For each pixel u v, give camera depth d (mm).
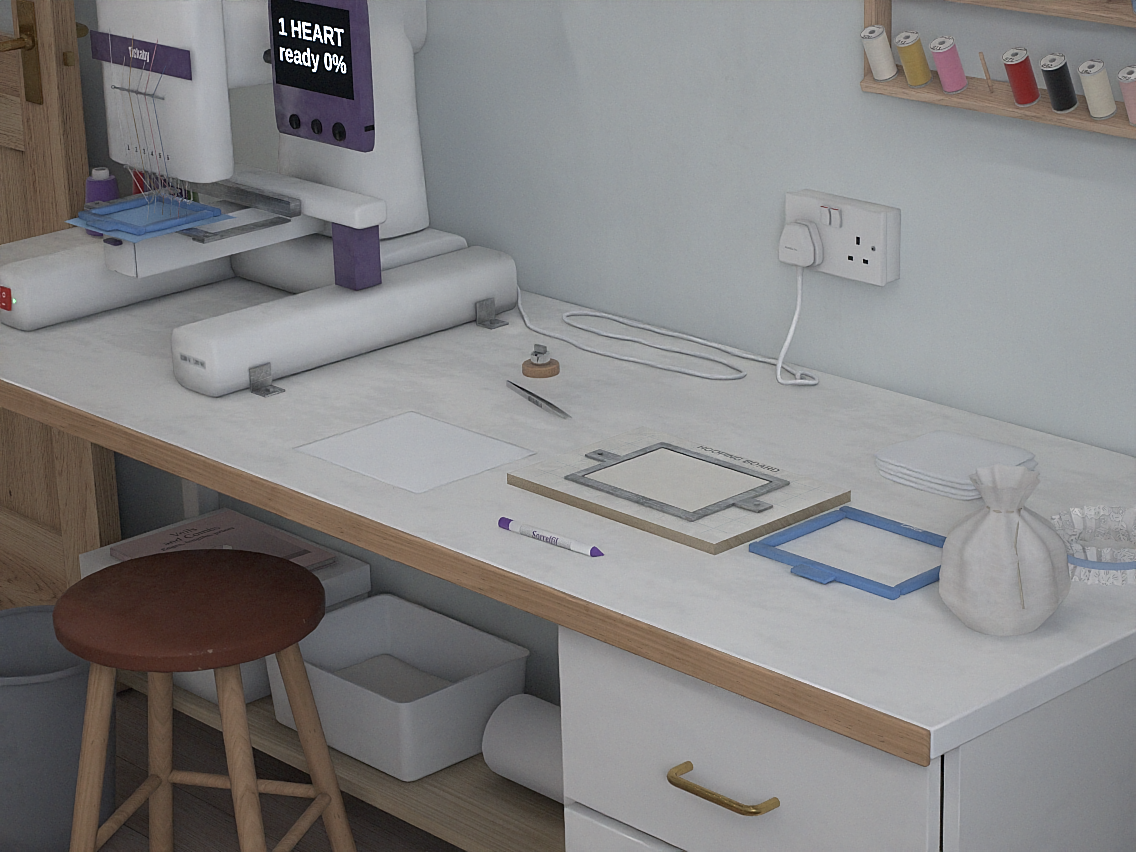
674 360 3321
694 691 2607
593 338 3414
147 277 3602
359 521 2861
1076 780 2536
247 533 4046
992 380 3094
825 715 2427
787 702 2458
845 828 2502
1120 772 2584
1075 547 2637
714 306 3388
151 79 3286
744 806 2545
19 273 3494
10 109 4138
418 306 3408
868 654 2497
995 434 3039
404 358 3361
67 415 3231
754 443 3035
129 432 3142
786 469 2955
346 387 3263
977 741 2415
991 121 3005
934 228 3101
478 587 2742
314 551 3971
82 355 3413
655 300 3461
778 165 3252
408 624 3870
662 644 2562
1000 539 2491
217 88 3254
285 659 3489
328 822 3590
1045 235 2990
